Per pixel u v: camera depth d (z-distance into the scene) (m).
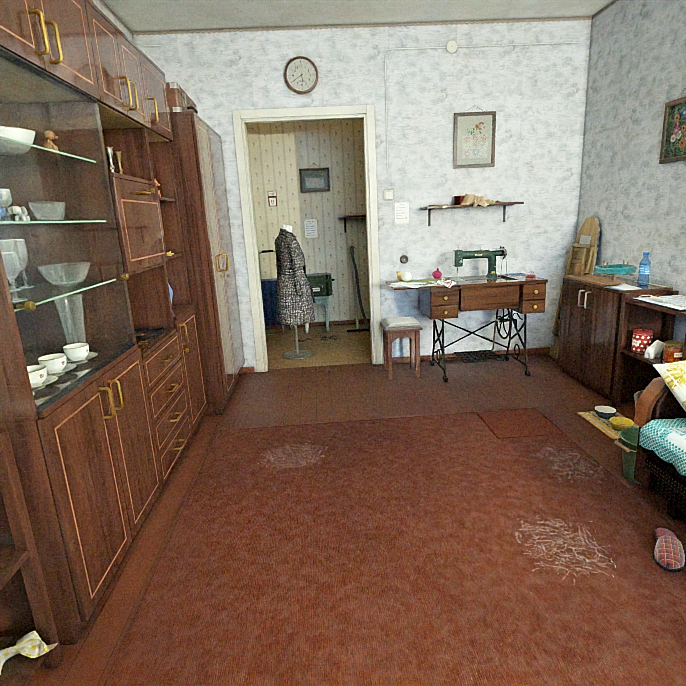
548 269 4.186
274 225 5.617
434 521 2.066
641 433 1.961
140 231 2.222
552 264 4.177
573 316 3.560
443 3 3.349
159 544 2.016
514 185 3.993
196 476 2.545
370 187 3.917
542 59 3.768
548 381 3.662
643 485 2.085
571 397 3.334
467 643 1.475
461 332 4.279
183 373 2.773
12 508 1.330
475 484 2.328
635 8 3.226
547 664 1.394
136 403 2.046
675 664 1.374
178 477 2.545
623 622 1.521
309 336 5.447
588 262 3.784
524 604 1.609
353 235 5.700
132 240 2.117
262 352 4.204
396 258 4.083
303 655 1.463
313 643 1.503
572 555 1.823
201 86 3.670
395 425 3.024
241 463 2.648
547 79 3.806
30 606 1.411
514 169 3.961
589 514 2.059
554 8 3.531
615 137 3.521
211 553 1.937
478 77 3.772
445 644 1.476
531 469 2.436
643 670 1.362
